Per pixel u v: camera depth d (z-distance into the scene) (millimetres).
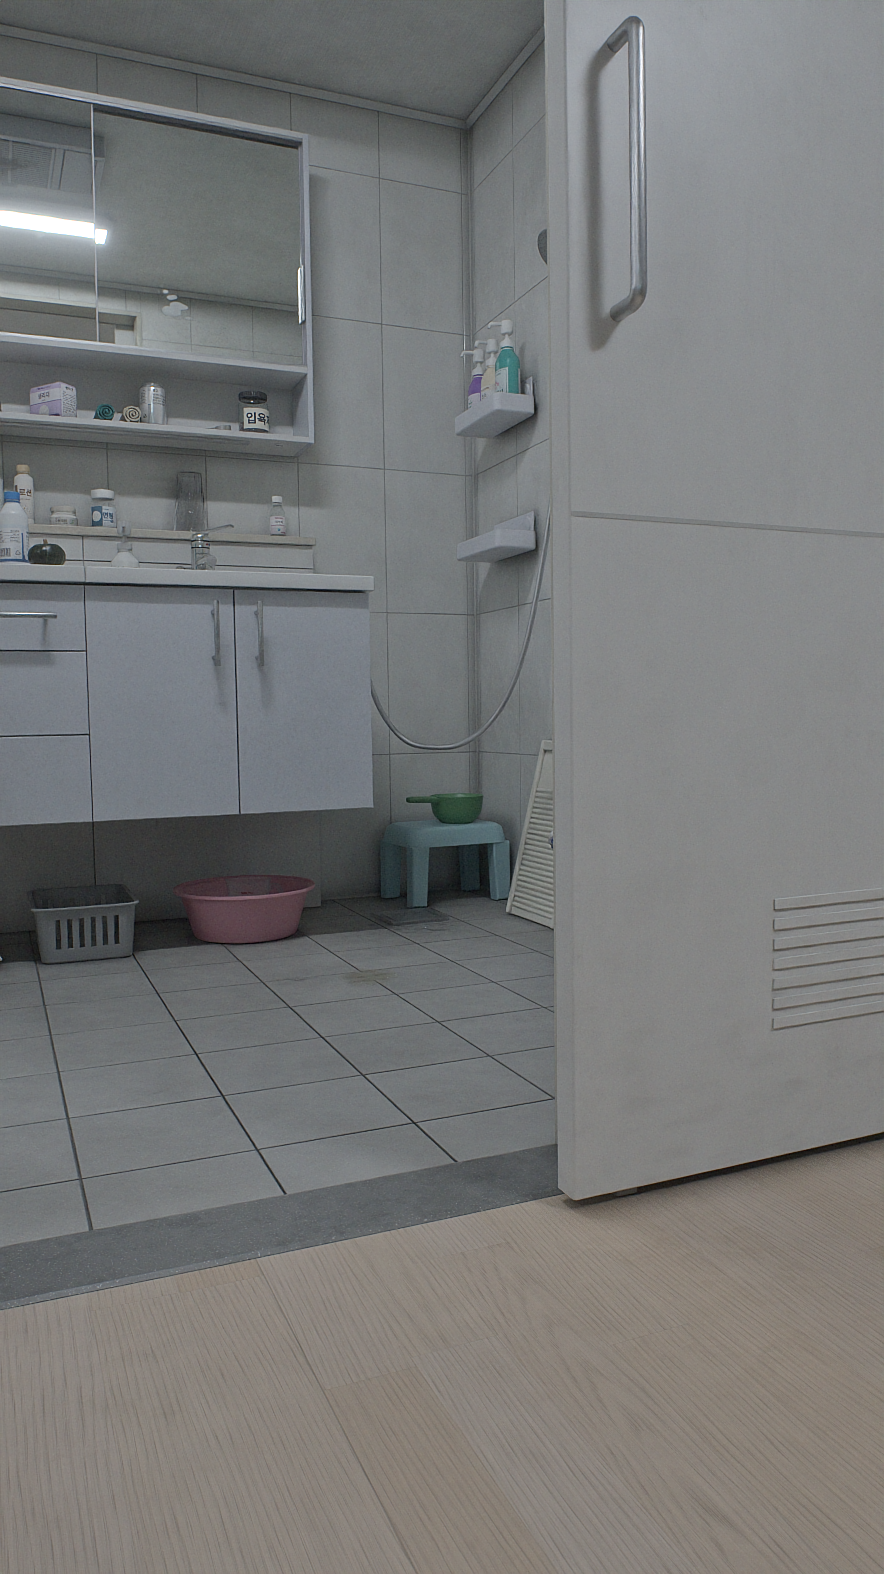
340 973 2147
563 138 1025
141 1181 1185
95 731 2204
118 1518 678
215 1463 729
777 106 1114
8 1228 1076
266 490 2892
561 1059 1107
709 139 1084
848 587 1186
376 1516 678
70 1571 634
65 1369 838
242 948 2394
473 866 3124
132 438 2693
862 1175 1170
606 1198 1127
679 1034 1132
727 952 1151
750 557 1132
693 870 1127
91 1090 1480
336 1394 804
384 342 2996
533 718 2846
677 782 1113
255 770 2338
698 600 1110
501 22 2596
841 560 1180
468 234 3074
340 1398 799
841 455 1172
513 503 2900
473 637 3154
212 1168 1217
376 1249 1026
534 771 2853
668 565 1093
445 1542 655
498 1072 1533
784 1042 1188
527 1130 1316
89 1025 1799
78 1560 643
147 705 2241
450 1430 761
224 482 2847
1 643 2124
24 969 2212
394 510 3036
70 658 2176
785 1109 1195
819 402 1156
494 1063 1573
